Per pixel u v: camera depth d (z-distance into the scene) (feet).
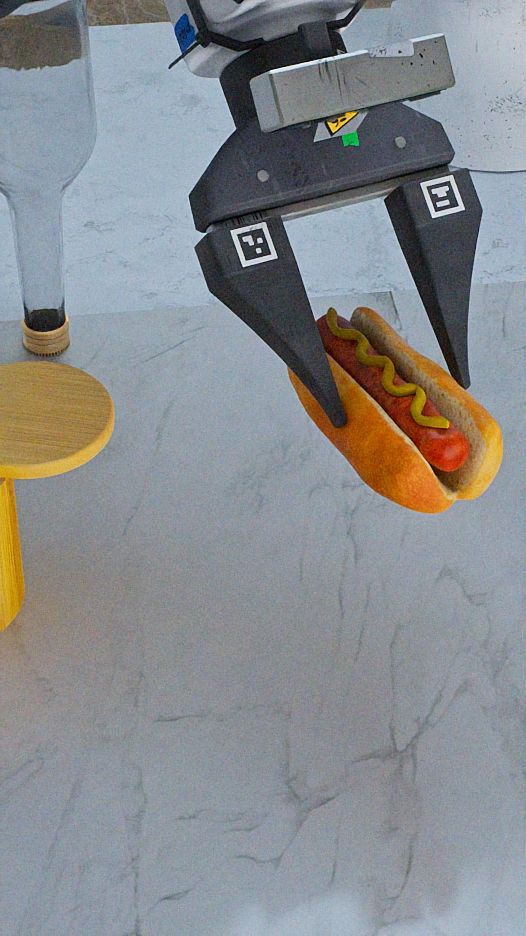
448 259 3.293
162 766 3.377
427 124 3.314
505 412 4.051
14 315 4.293
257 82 3.060
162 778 3.358
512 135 4.651
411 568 3.723
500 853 3.243
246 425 4.022
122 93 4.949
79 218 4.557
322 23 3.077
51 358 4.179
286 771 3.369
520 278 4.389
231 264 3.169
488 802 3.320
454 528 3.802
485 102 4.614
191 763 3.381
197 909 3.164
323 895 3.183
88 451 3.461
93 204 4.598
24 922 3.146
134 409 4.058
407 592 3.677
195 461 3.942
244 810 3.308
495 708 3.471
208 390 4.102
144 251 4.464
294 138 3.232
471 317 4.280
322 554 3.750
